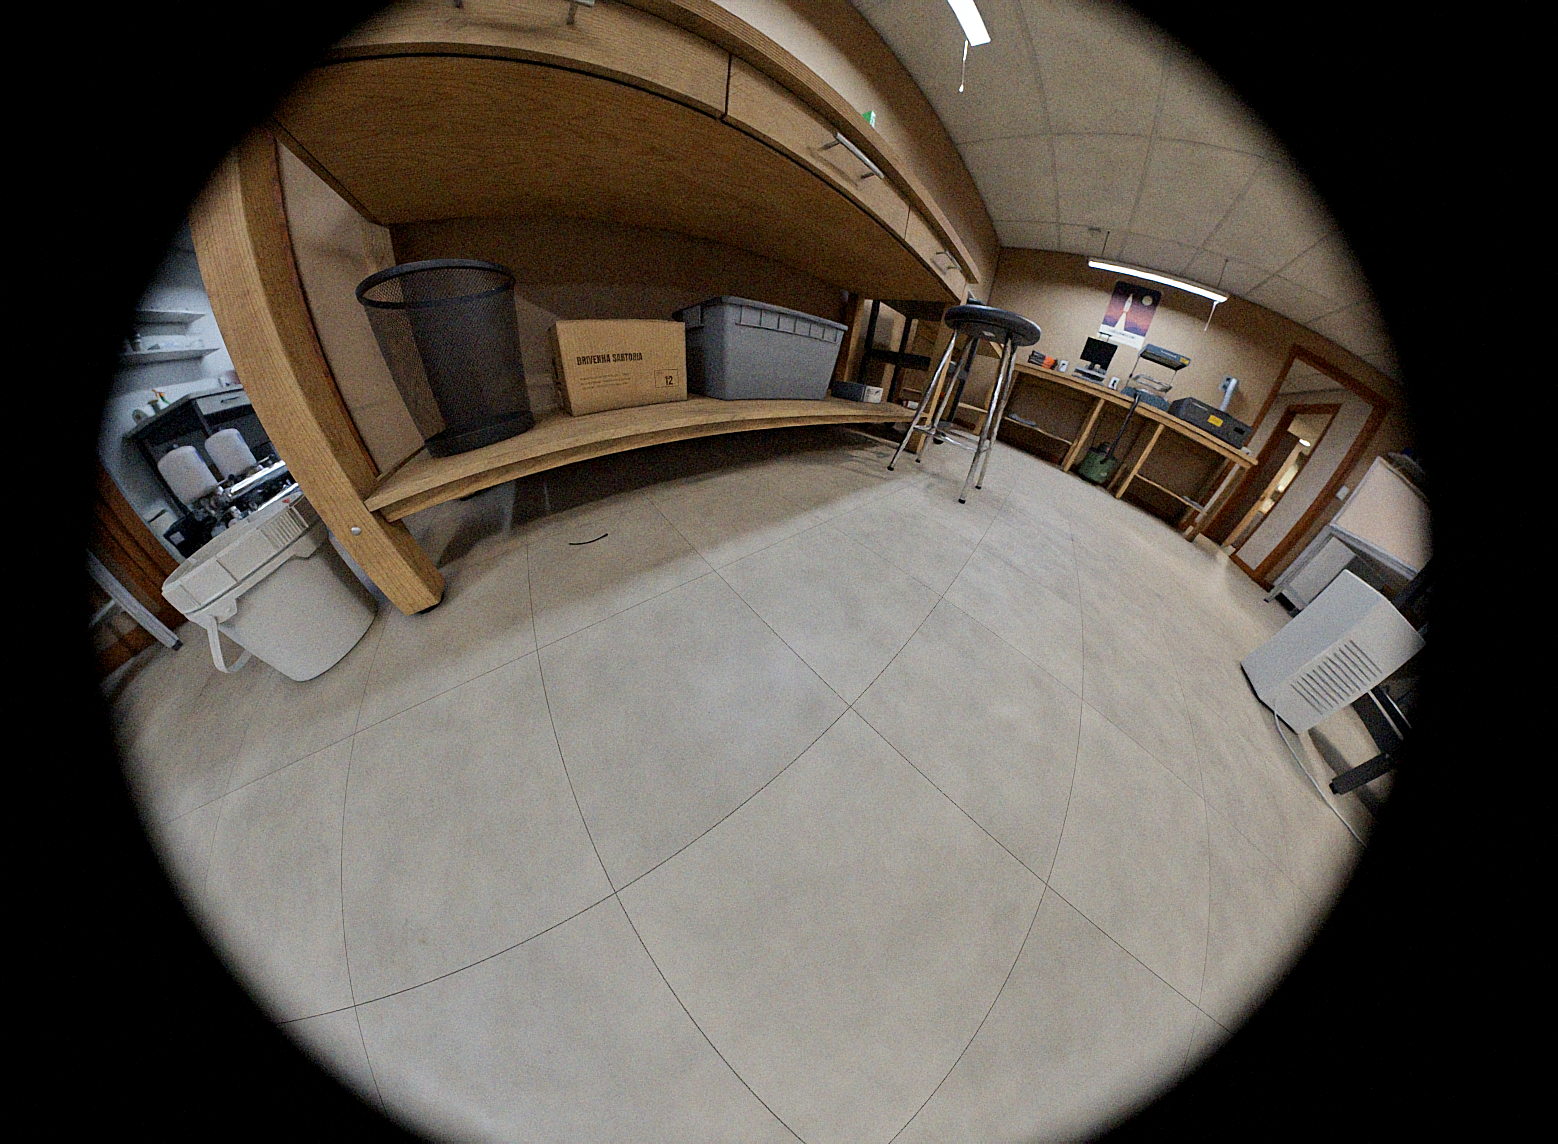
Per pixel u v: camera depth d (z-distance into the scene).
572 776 0.210
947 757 0.246
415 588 0.291
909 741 0.263
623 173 0.272
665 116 0.160
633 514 0.600
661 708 0.282
